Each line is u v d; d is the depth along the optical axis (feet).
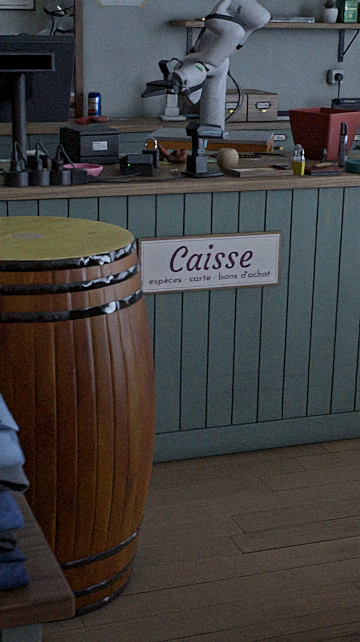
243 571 9.657
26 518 5.032
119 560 8.996
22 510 5.110
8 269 7.953
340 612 9.040
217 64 12.907
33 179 10.644
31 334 8.018
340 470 11.782
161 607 9.063
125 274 8.448
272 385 12.115
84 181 10.819
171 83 12.577
